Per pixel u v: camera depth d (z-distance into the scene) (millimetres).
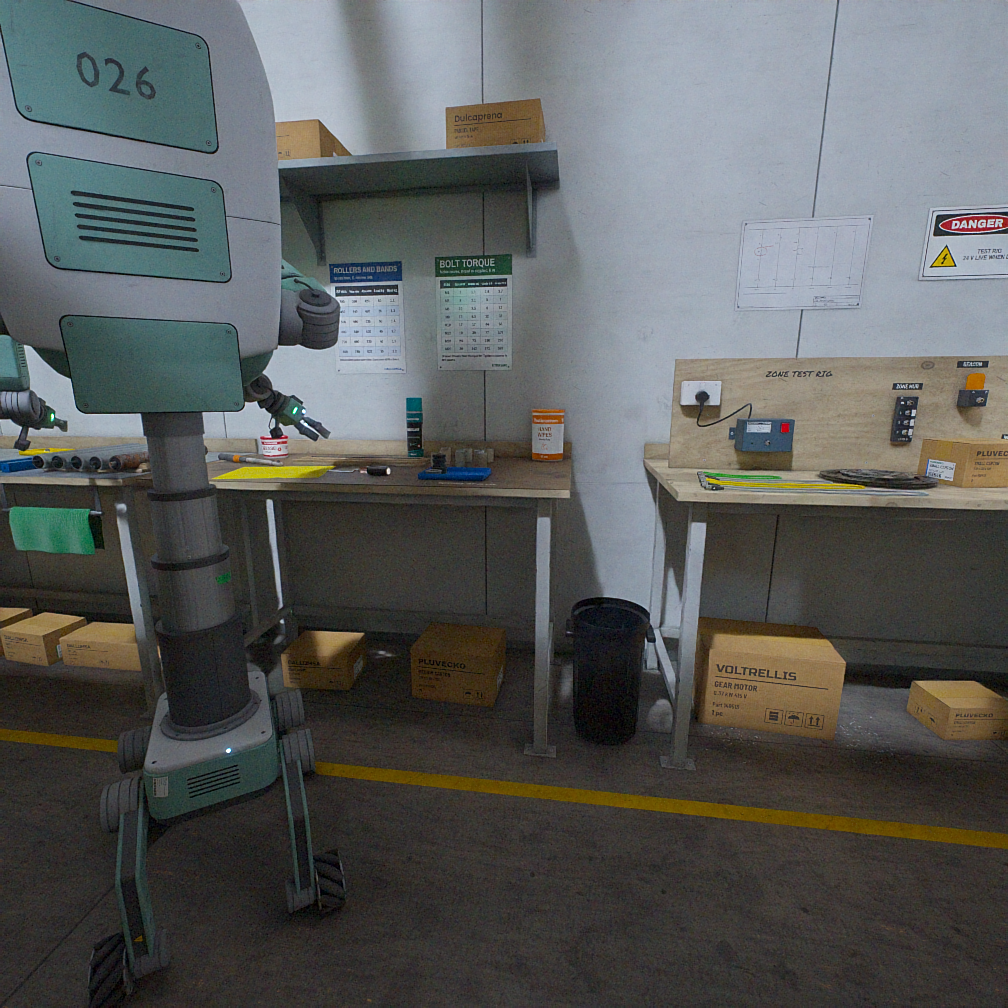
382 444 2128
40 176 771
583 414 2011
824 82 1680
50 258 801
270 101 877
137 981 992
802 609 2050
